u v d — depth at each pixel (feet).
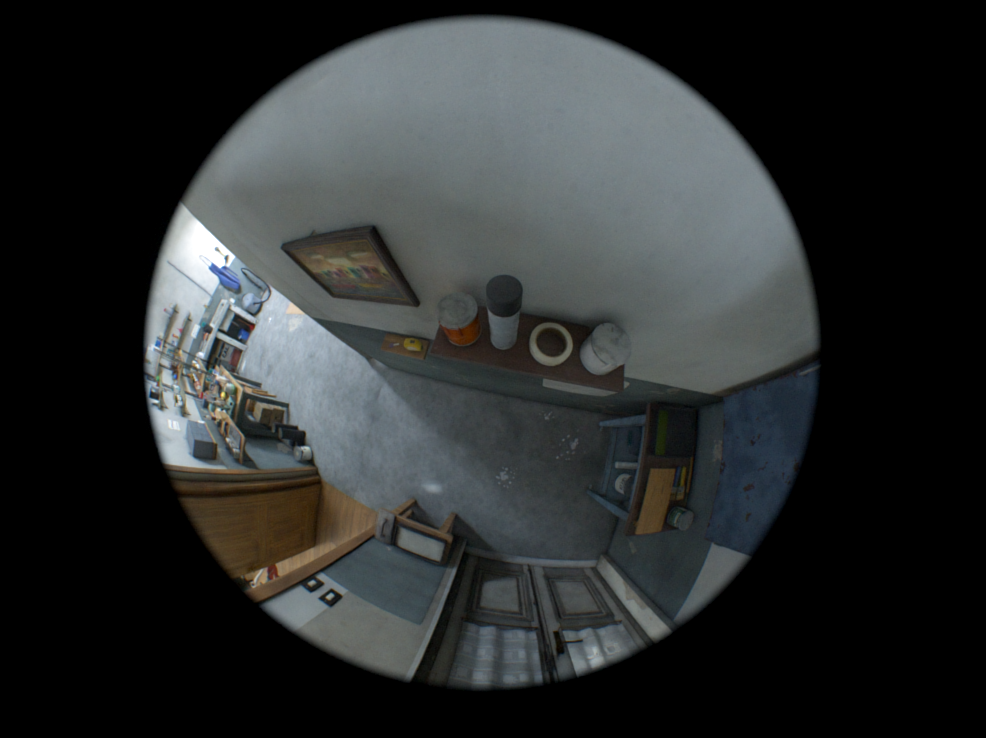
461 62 0.256
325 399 6.601
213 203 0.600
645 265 0.914
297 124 0.371
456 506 5.120
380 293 1.928
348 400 6.520
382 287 1.807
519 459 5.493
